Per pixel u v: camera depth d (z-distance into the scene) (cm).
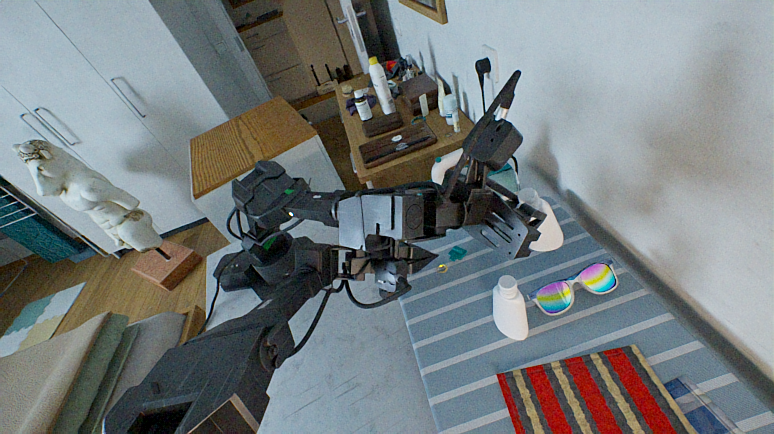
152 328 132.4
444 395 48.0
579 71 54.4
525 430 42.0
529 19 62.4
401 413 56.2
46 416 94.4
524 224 33.8
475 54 92.8
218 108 216.5
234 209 63.5
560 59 57.9
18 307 265.8
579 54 52.9
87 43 180.9
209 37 238.6
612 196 57.8
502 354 49.7
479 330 53.4
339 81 422.4
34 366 116.8
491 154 32.6
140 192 241.2
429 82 131.3
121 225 202.6
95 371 110.5
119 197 193.6
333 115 361.2
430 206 36.4
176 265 225.7
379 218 34.8
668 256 50.2
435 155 110.9
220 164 156.2
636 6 40.4
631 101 46.4
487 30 80.5
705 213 41.6
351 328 71.0
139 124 212.3
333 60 422.9
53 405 96.7
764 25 29.3
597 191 61.4
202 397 20.4
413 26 147.8
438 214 35.6
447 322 56.0
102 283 255.6
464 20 91.6
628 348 45.2
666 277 52.3
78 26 175.7
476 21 84.6
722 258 41.6
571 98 58.9
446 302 58.7
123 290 241.0
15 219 248.8
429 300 60.0
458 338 53.4
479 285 59.3
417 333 56.1
